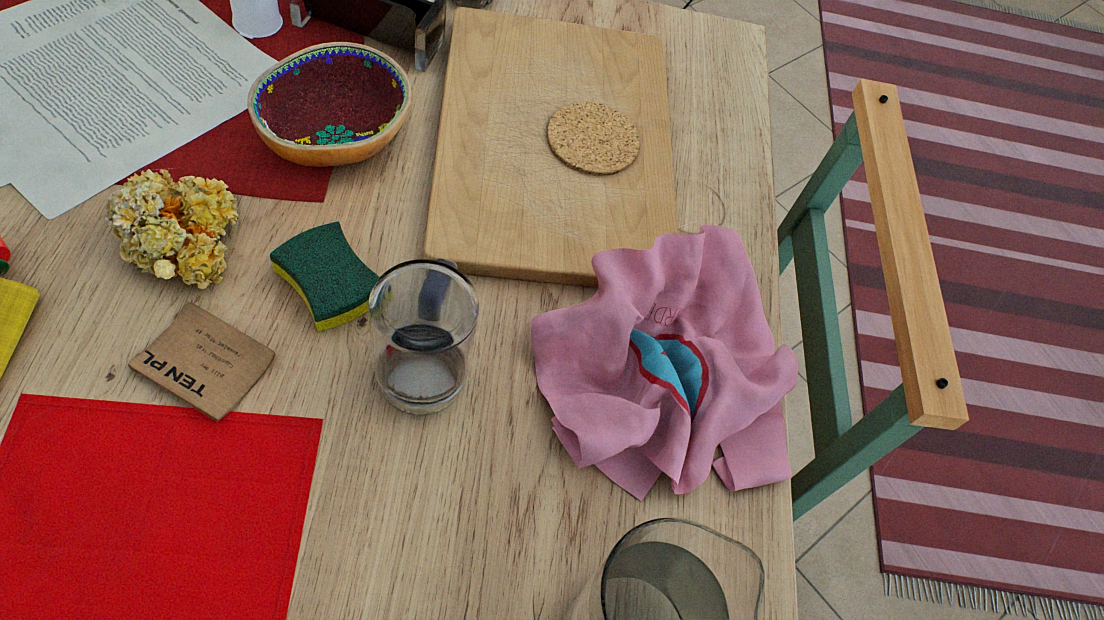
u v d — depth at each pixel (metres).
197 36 0.870
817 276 0.938
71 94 0.802
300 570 0.609
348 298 0.705
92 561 0.588
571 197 0.812
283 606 0.594
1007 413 1.705
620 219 0.808
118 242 0.727
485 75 0.882
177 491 0.623
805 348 0.943
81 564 0.586
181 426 0.650
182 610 0.582
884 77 2.219
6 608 0.564
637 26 1.000
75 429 0.635
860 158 0.913
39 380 0.651
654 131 0.880
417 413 0.685
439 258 0.719
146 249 0.682
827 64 2.208
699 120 0.932
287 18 0.907
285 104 0.819
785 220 1.048
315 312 0.693
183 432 0.648
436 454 0.674
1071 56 2.415
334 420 0.674
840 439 0.812
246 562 0.605
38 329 0.673
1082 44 2.457
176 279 0.718
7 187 0.738
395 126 0.783
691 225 0.848
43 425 0.633
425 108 0.872
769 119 0.952
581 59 0.920
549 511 0.664
